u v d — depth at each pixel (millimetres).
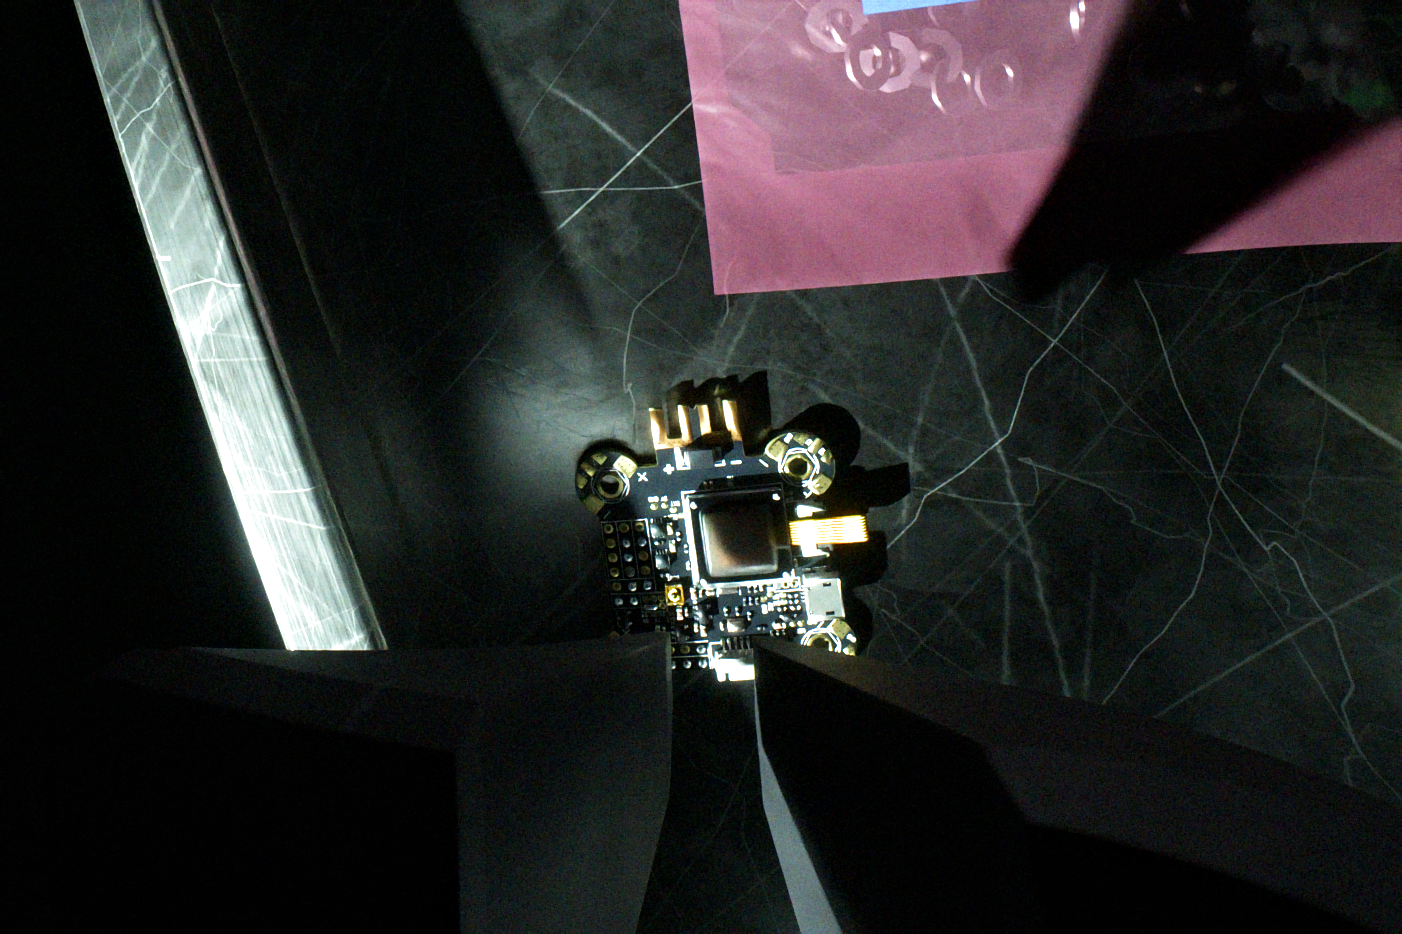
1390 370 94
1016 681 105
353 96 160
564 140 145
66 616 1009
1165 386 104
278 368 132
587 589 131
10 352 1099
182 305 138
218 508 963
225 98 157
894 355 120
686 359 132
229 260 136
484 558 138
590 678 62
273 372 131
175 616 958
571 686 58
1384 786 89
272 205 155
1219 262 104
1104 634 101
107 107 151
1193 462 101
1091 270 111
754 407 127
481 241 147
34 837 973
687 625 122
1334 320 97
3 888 976
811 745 61
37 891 958
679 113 139
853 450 120
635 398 134
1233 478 99
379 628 120
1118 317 109
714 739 119
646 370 134
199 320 136
